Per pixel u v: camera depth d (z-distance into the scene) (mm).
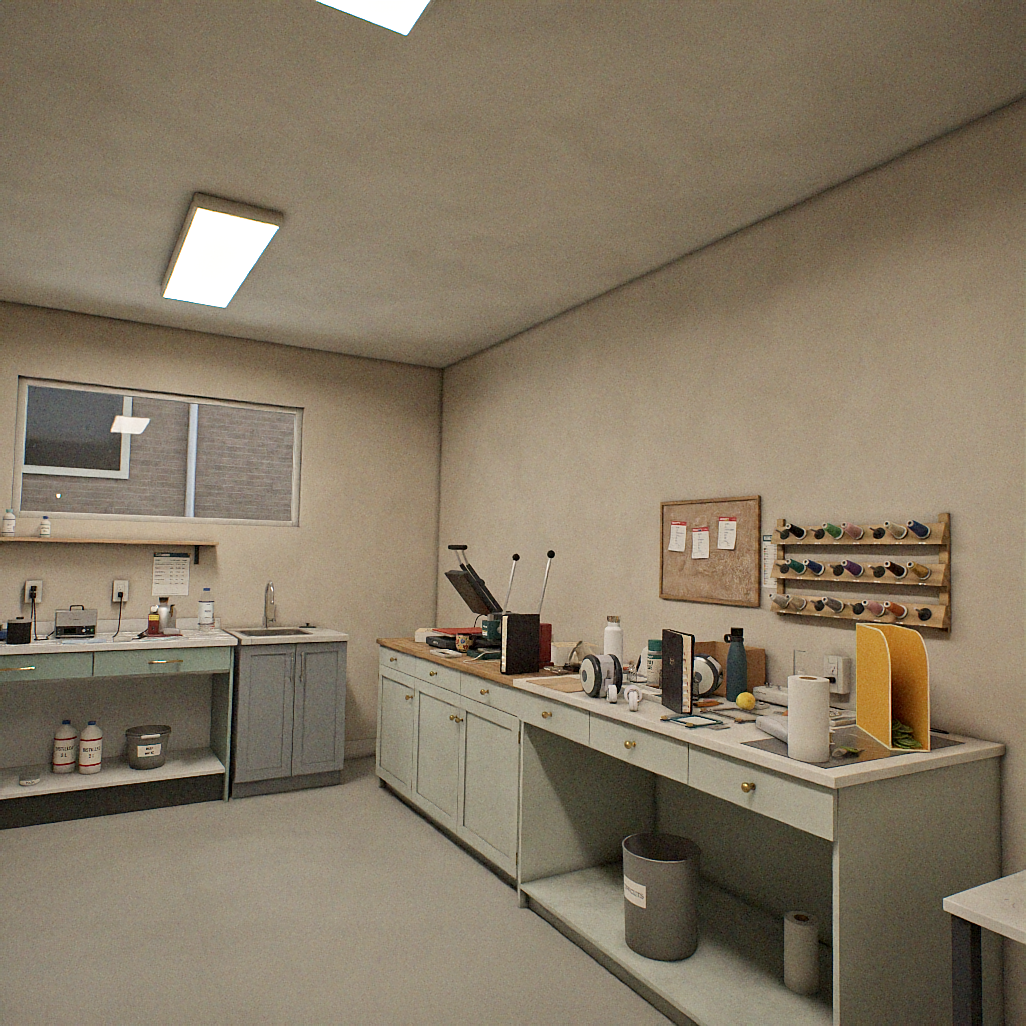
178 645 4128
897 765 1930
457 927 2892
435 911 3016
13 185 2897
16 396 4305
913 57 2050
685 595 3310
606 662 2738
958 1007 1561
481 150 2565
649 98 2255
